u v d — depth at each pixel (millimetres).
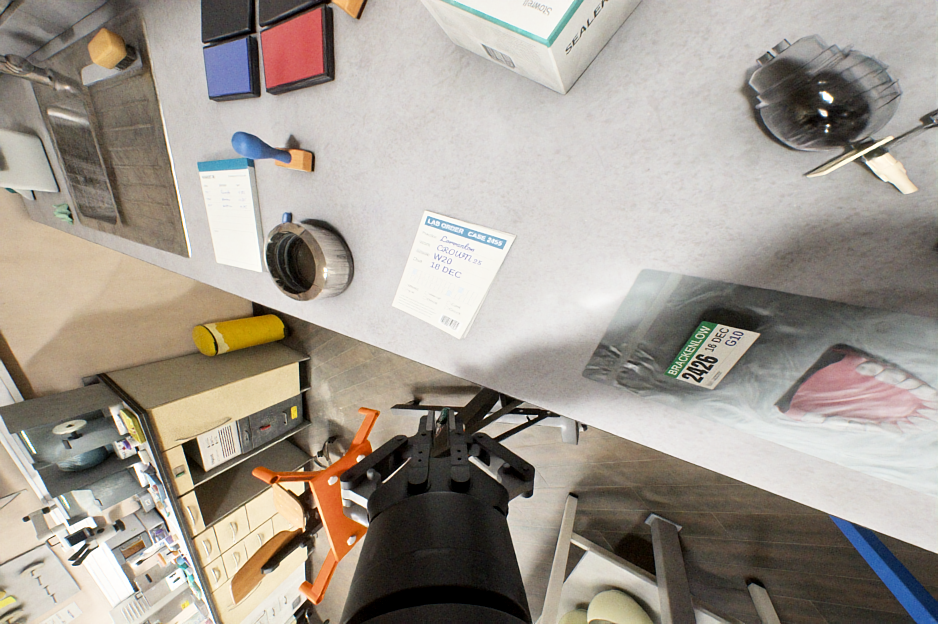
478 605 92
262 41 313
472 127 242
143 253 702
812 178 161
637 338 228
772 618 955
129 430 1456
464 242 275
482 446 214
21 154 817
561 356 262
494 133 235
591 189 214
